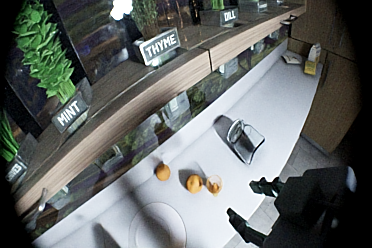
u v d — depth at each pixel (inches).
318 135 39.13
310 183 2.60
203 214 17.23
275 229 3.24
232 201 17.15
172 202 19.79
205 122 26.44
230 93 27.50
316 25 25.44
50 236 14.71
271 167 18.06
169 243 14.68
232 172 20.20
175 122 22.19
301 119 20.91
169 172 22.10
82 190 16.56
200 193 19.60
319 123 37.30
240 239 35.66
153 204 20.03
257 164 19.41
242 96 31.06
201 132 27.02
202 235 15.18
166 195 20.87
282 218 3.34
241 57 25.27
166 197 20.63
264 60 31.43
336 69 24.55
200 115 24.74
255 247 31.79
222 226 15.23
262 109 26.44
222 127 26.97
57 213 14.68
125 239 16.65
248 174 18.96
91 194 17.89
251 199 16.26
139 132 19.01
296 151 47.60
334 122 30.41
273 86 29.87
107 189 19.33
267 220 36.15
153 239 15.51
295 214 2.54
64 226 16.22
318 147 42.16
